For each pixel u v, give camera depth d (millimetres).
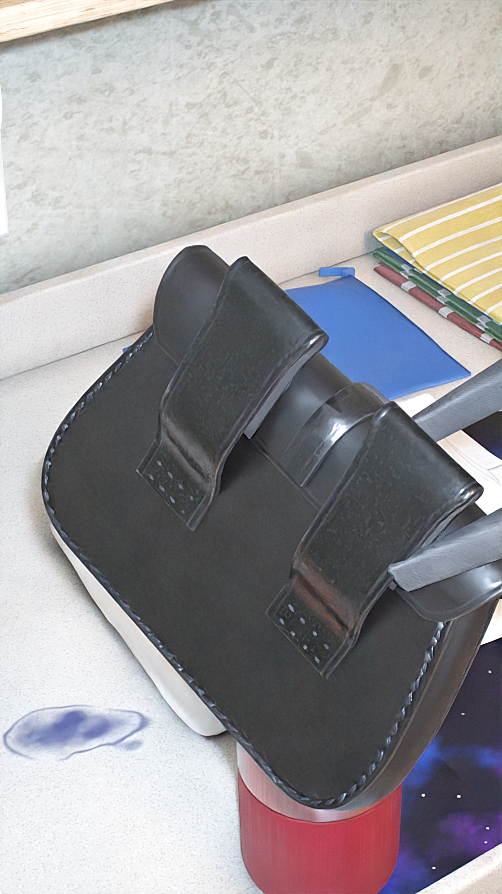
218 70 1310
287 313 638
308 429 652
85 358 1329
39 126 1240
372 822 847
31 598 1098
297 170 1416
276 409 663
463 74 1471
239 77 1326
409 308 1397
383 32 1390
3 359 1292
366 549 627
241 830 893
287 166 1407
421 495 609
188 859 926
